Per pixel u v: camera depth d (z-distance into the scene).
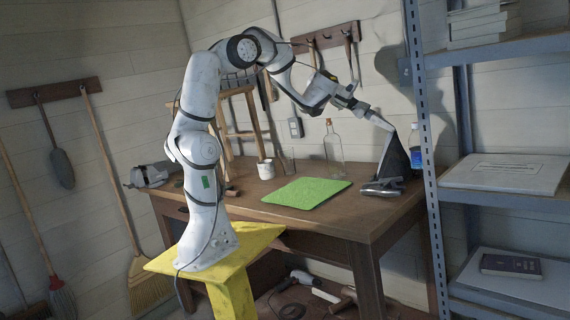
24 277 1.887
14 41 1.823
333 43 1.707
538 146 1.294
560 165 1.149
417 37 1.095
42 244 1.875
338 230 1.188
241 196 1.664
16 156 1.845
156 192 2.067
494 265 1.334
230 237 1.174
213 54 1.115
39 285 1.935
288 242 1.450
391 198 1.319
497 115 1.352
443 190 1.193
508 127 1.339
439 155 1.549
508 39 1.040
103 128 2.130
